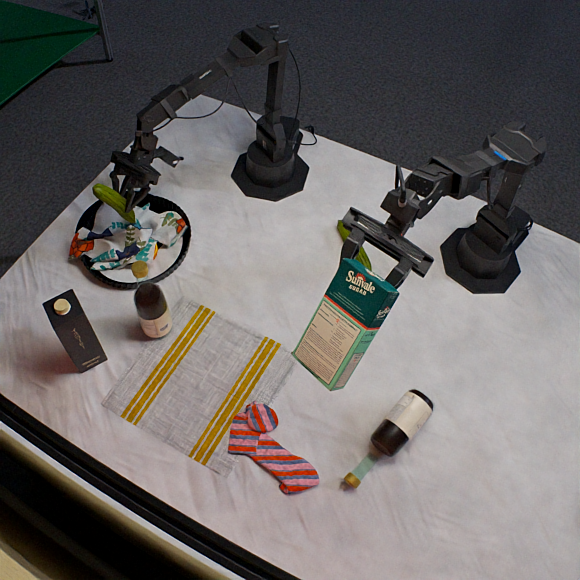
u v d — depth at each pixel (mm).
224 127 1706
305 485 1104
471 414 1204
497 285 1382
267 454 1151
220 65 1214
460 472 1133
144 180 1218
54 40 3016
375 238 862
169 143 1667
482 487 1114
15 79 2810
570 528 1057
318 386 1242
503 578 1008
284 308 1352
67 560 814
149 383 1240
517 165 1007
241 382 1245
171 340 1301
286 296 1370
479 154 983
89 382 1240
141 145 1233
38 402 1209
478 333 1317
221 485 1119
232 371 1260
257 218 1504
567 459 1141
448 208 1534
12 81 2800
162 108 1202
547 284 1397
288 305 1357
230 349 1290
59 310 1093
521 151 1033
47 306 1112
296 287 1385
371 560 1037
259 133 1492
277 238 1468
